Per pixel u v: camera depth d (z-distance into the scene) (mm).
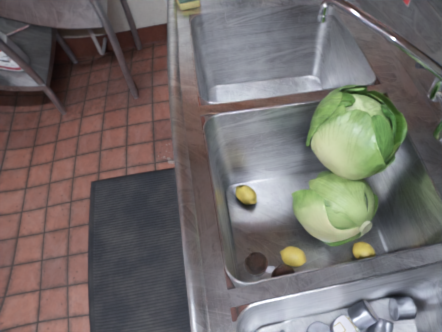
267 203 923
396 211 793
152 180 1640
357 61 852
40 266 1403
